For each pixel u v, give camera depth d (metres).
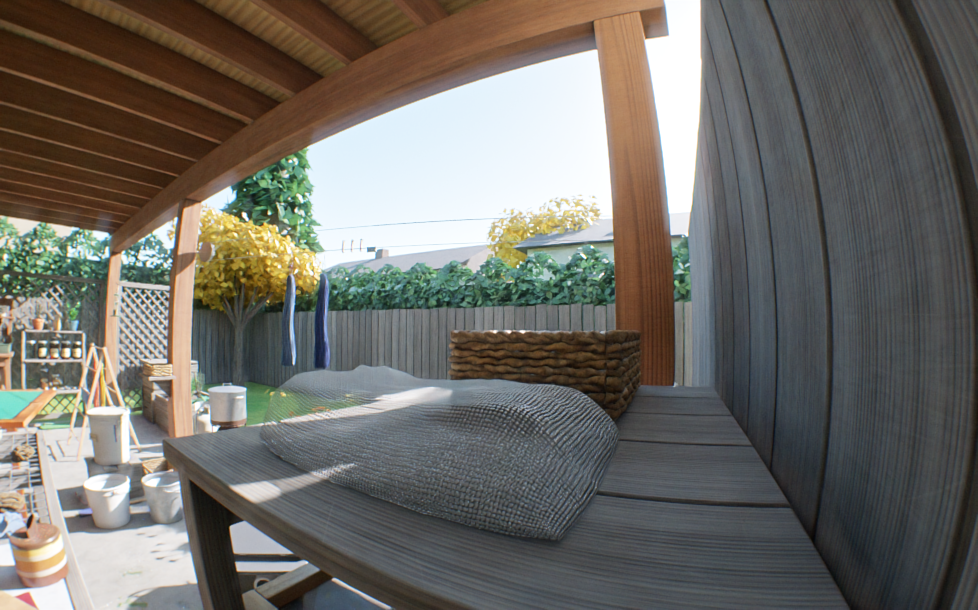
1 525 0.339
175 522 1.750
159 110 1.561
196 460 0.241
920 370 0.098
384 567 0.147
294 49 1.485
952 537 0.065
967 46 0.052
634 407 0.510
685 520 0.183
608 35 0.912
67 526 1.324
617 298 0.875
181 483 0.271
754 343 0.415
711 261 0.868
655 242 0.841
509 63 1.161
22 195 2.173
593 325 4.501
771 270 0.330
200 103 1.768
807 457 0.216
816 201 0.202
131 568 1.219
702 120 0.740
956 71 0.060
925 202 0.091
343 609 0.342
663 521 0.185
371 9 1.303
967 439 0.068
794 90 0.206
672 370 0.807
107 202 2.778
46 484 0.544
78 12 0.857
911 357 0.105
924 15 0.065
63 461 2.072
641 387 0.694
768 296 0.346
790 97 0.215
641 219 0.859
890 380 0.120
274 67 1.459
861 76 0.118
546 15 1.004
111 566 1.175
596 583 0.136
